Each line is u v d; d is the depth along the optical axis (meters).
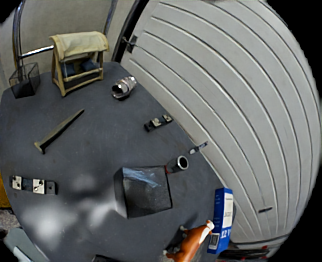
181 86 0.469
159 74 0.512
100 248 0.113
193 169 0.311
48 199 0.124
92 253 0.099
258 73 0.208
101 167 0.209
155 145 0.298
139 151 0.268
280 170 0.217
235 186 0.455
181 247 0.127
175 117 0.572
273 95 0.192
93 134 0.239
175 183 0.259
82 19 0.429
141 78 0.596
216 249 0.138
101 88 0.327
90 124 0.248
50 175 0.150
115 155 0.236
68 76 0.238
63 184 0.156
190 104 0.482
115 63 0.460
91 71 0.281
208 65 0.340
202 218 0.226
